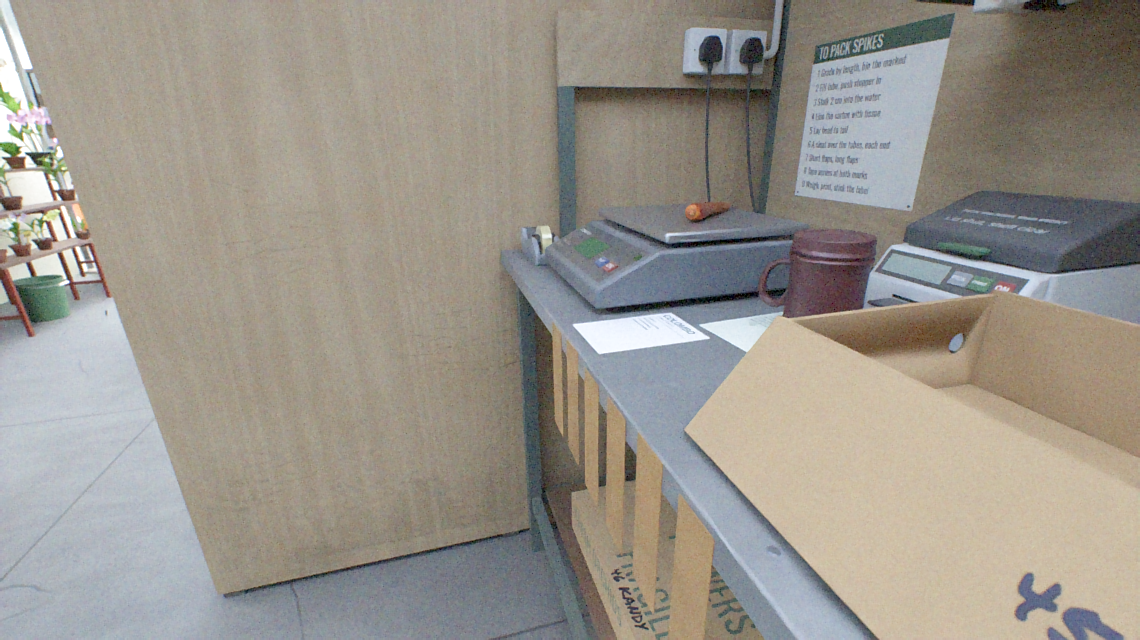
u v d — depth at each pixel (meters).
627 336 0.636
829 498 0.294
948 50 0.787
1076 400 0.413
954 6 0.772
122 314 1.004
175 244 0.989
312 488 1.242
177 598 1.292
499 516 1.428
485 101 1.057
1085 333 0.403
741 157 1.263
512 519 1.444
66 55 0.854
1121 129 0.604
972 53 0.754
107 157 0.915
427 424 1.270
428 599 1.279
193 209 0.978
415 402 1.241
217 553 1.230
